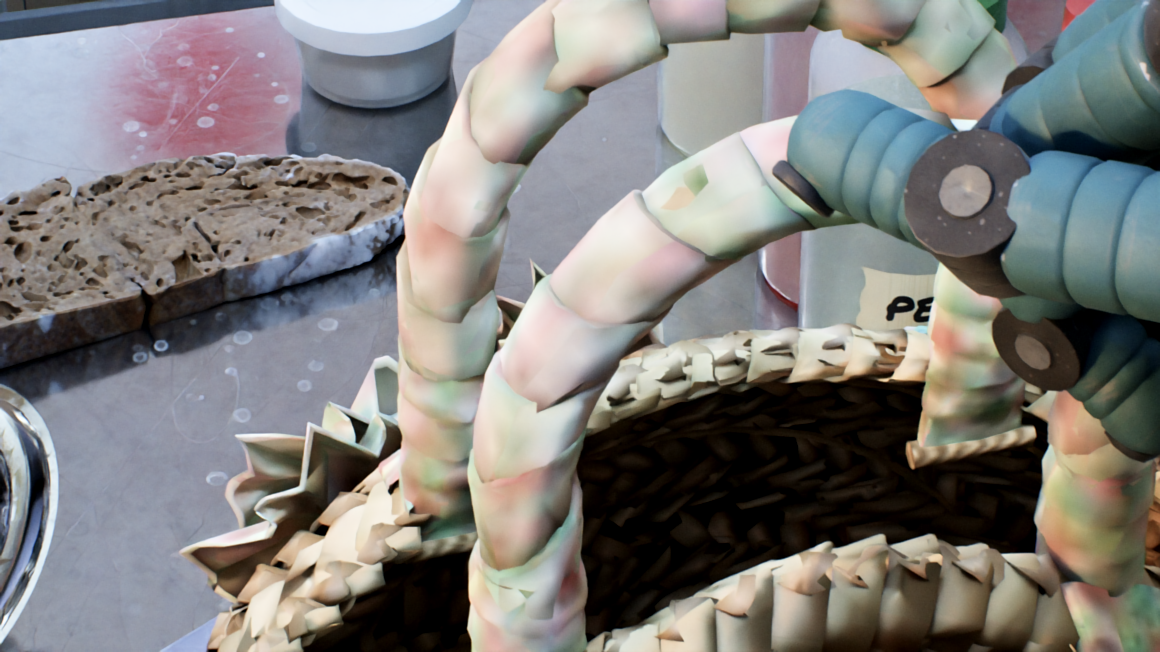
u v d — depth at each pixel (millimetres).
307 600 559
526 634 499
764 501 653
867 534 664
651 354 571
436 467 546
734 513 654
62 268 991
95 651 877
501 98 506
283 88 1091
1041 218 387
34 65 1103
